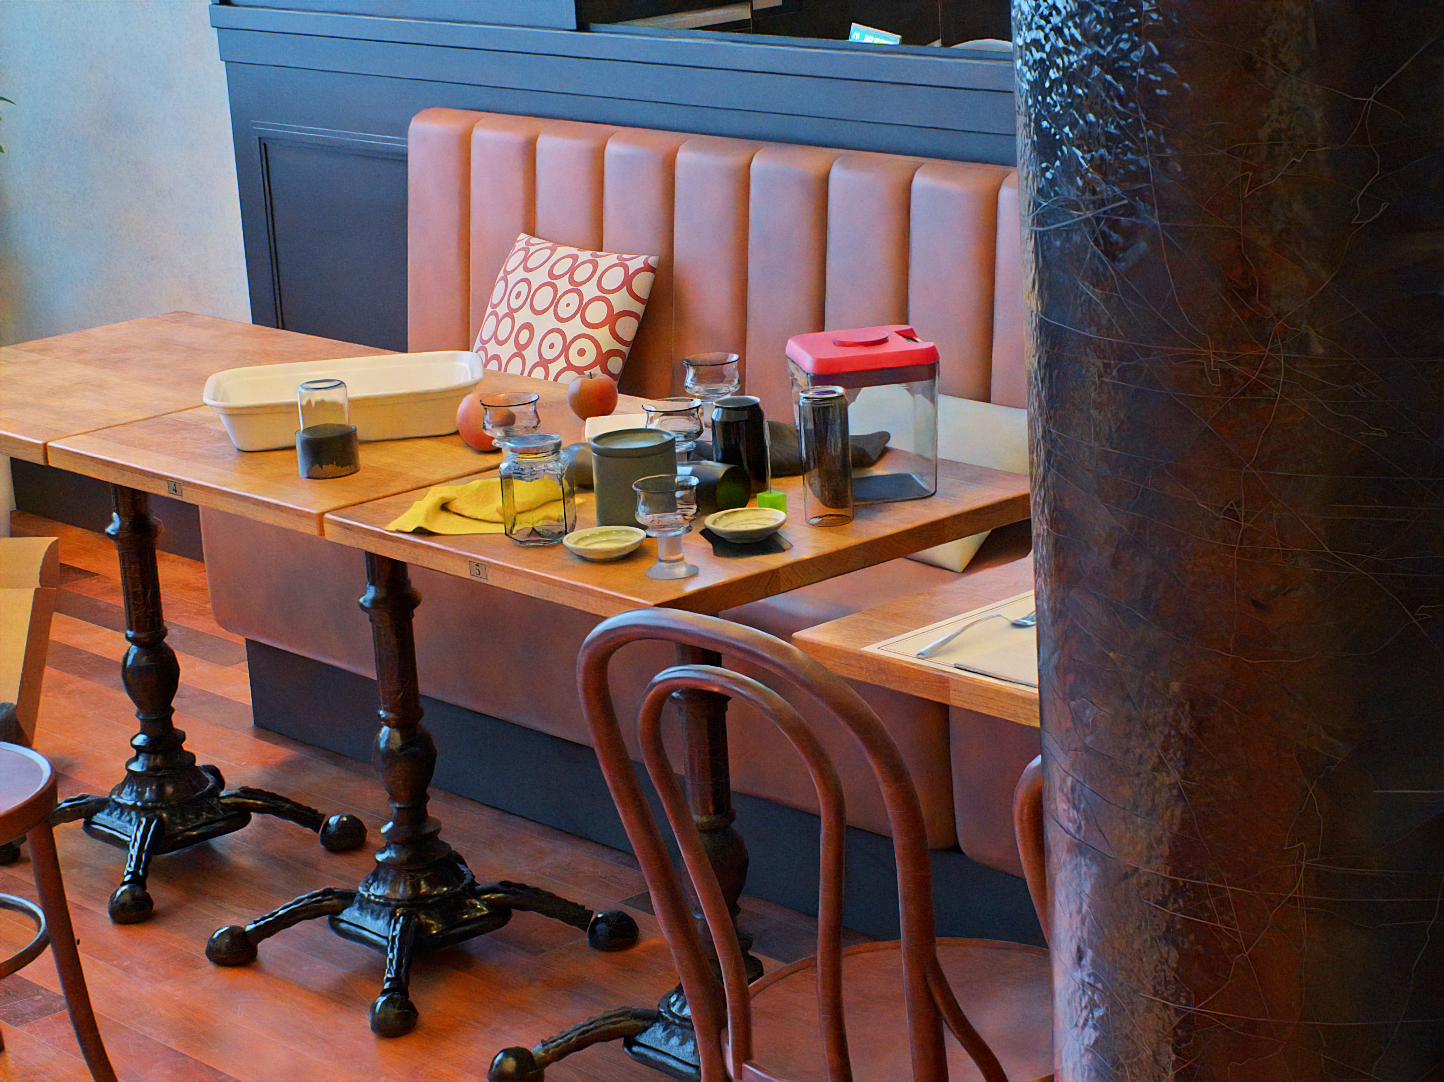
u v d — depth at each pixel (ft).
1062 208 2.367
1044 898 9.505
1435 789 2.291
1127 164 2.292
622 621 10.523
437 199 19.616
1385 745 2.292
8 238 24.220
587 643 10.714
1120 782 2.429
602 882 16.849
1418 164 2.184
